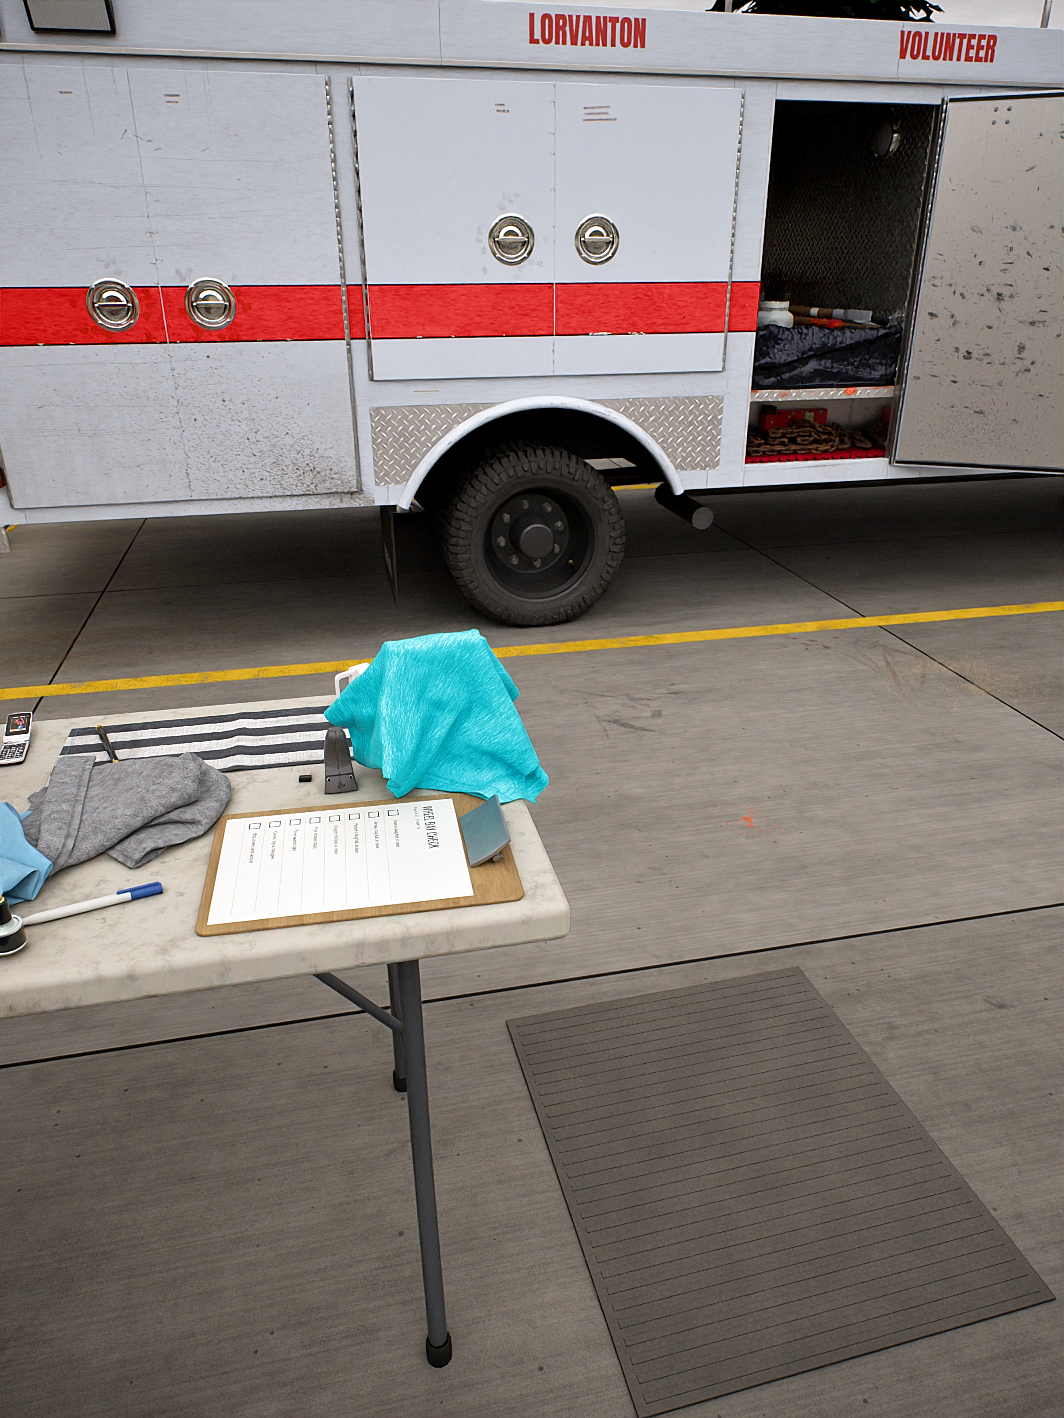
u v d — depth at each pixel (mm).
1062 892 2258
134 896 980
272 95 2913
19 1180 1557
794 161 4342
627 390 3518
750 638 3795
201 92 2872
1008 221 3385
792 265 4448
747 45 3147
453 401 3401
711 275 3404
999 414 3628
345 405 3316
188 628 3924
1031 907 2206
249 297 3118
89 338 3068
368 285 3179
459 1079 1746
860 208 3876
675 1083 1728
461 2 2932
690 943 2093
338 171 3042
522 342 3357
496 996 1944
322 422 3322
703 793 2686
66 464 3202
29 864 992
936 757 2876
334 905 969
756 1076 1743
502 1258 1432
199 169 2949
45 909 971
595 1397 1256
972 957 2048
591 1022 1867
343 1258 1433
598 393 3499
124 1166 1580
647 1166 1570
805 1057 1784
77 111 2826
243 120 2922
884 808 2608
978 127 3308
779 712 3168
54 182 2883
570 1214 1493
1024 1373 1281
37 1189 1542
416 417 3395
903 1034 1844
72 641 3794
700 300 3430
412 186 3091
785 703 3233
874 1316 1343
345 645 3742
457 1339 1324
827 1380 1274
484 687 1169
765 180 3327
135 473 3259
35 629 3921
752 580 4489
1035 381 3548
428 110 3016
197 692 3335
